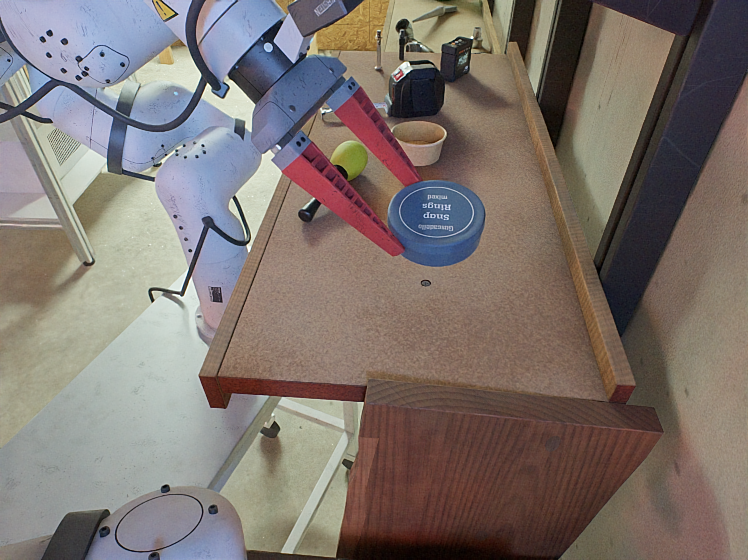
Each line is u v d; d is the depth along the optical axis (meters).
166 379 0.808
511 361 0.465
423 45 1.250
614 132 0.616
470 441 0.441
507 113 0.839
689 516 0.414
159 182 0.687
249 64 0.400
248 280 0.547
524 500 0.495
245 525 1.343
